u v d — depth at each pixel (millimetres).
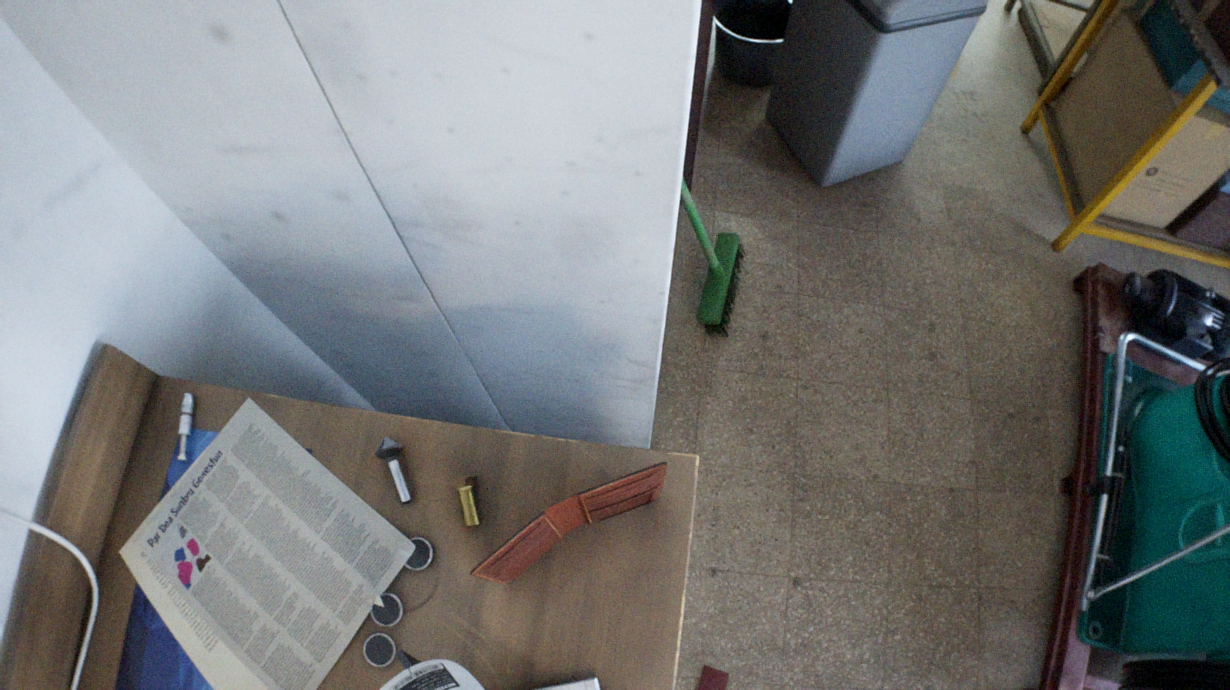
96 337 577
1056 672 1157
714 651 1305
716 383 1563
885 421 1521
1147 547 1163
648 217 602
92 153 531
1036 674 1253
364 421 632
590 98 466
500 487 606
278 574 563
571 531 589
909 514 1424
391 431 628
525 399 1168
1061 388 1555
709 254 1479
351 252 732
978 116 1974
